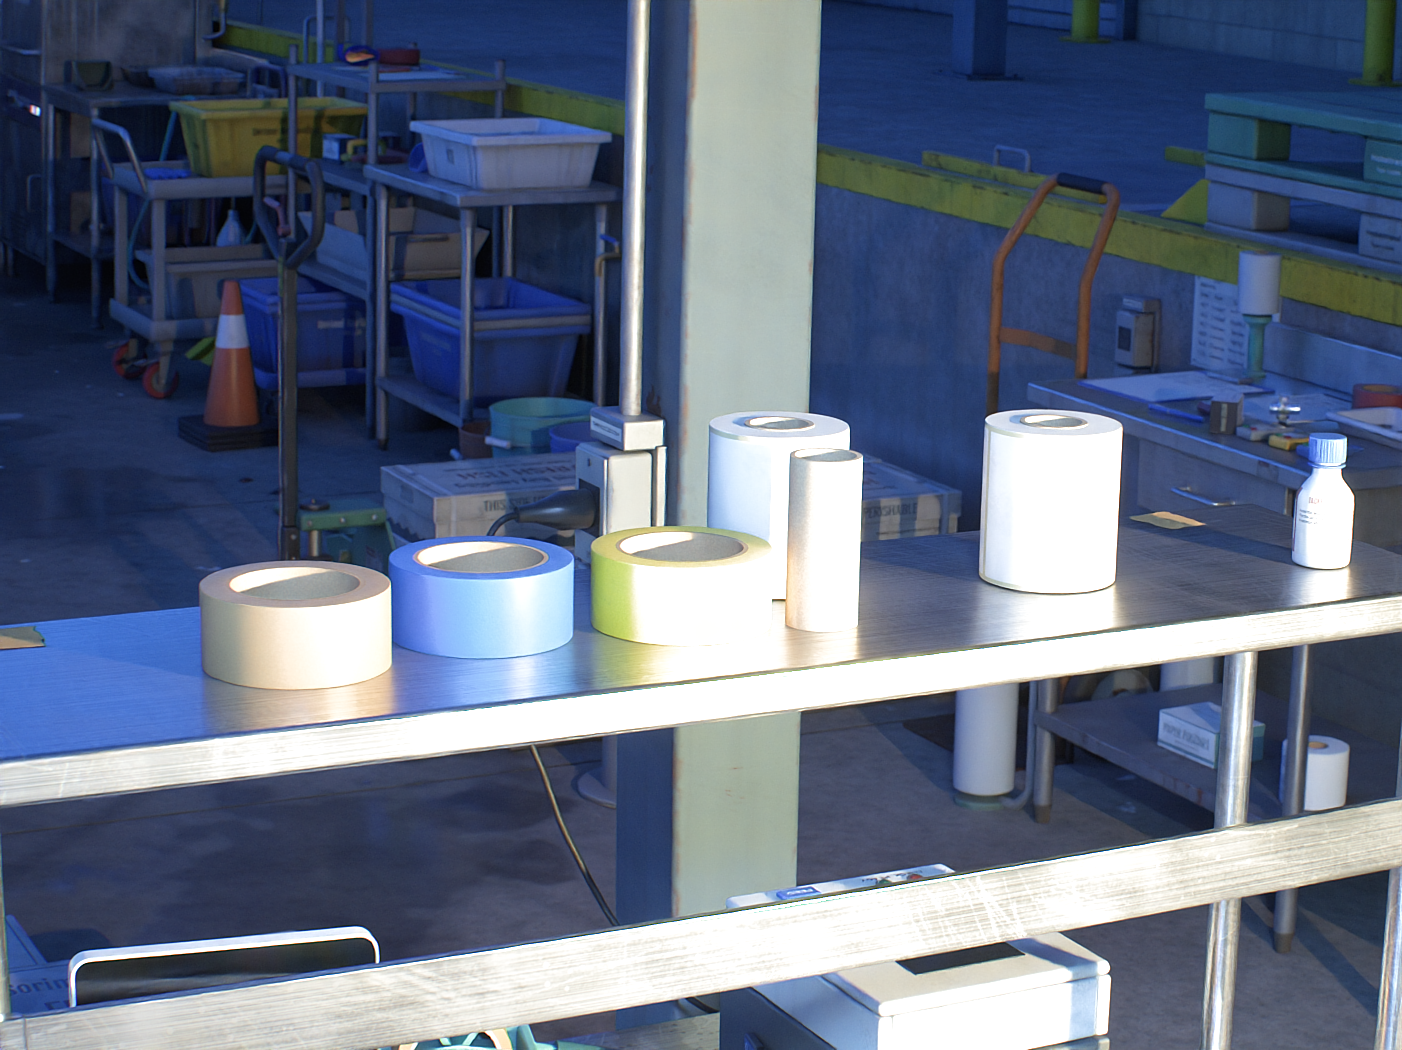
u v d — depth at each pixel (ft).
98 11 38.276
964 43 33.685
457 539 6.030
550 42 37.186
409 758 5.399
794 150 9.285
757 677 5.748
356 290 30.619
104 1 38.290
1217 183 20.854
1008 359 22.965
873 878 8.220
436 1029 5.562
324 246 31.875
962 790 19.761
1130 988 16.738
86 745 5.092
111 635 5.790
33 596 23.982
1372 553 6.926
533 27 39.928
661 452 9.348
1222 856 6.480
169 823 18.704
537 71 32.668
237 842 18.429
